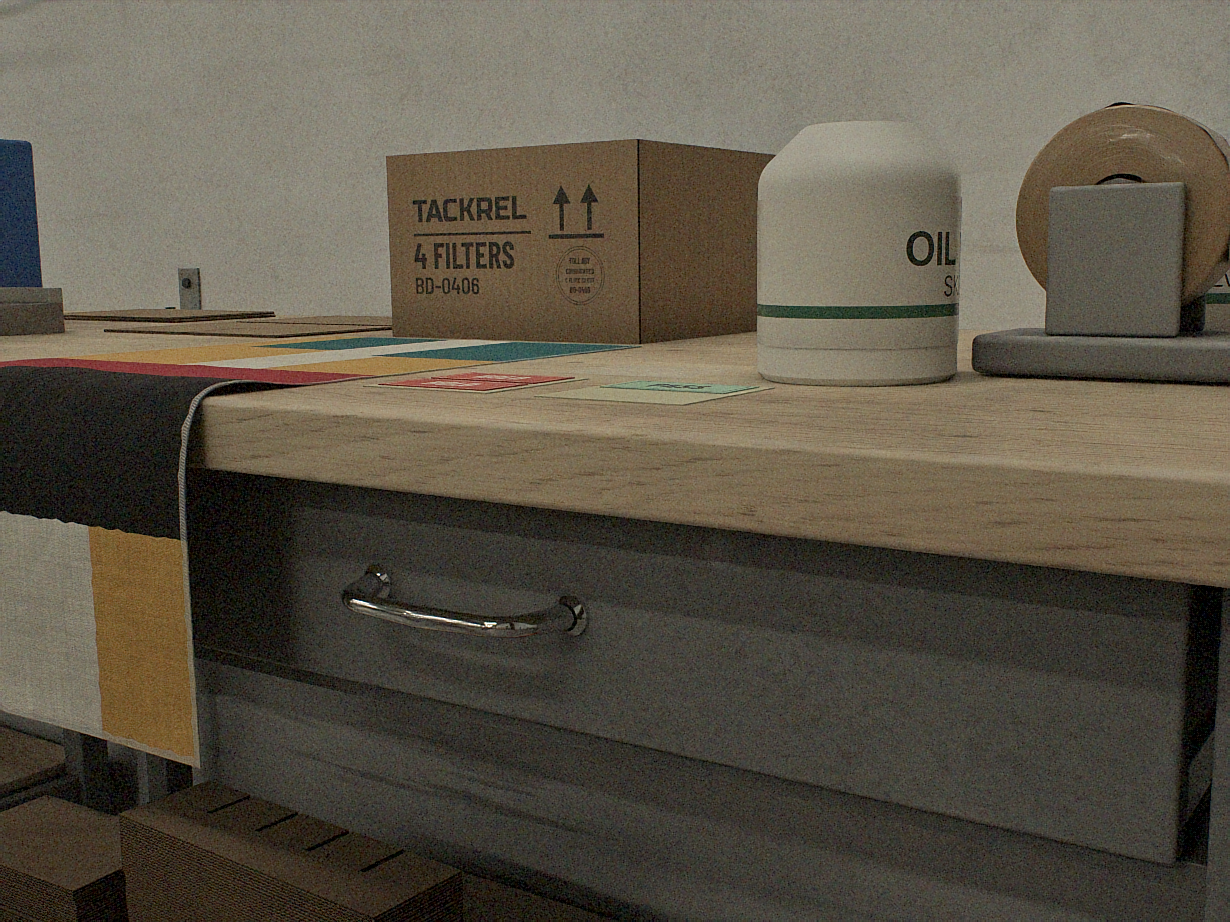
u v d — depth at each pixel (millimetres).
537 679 677
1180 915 1205
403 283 1216
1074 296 739
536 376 792
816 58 1290
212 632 814
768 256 745
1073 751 529
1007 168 1204
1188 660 505
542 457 586
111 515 737
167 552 713
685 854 1500
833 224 712
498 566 681
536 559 667
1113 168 732
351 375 815
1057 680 529
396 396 703
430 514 702
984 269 1227
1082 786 529
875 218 707
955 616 549
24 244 1463
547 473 585
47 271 2011
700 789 1477
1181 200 703
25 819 1594
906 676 565
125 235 1899
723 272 1189
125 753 2061
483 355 971
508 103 1499
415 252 1204
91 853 1500
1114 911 1238
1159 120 716
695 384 732
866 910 1382
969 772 555
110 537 740
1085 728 525
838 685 583
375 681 742
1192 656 511
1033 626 532
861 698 578
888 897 1366
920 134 732
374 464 642
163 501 711
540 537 664
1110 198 722
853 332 717
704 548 612
